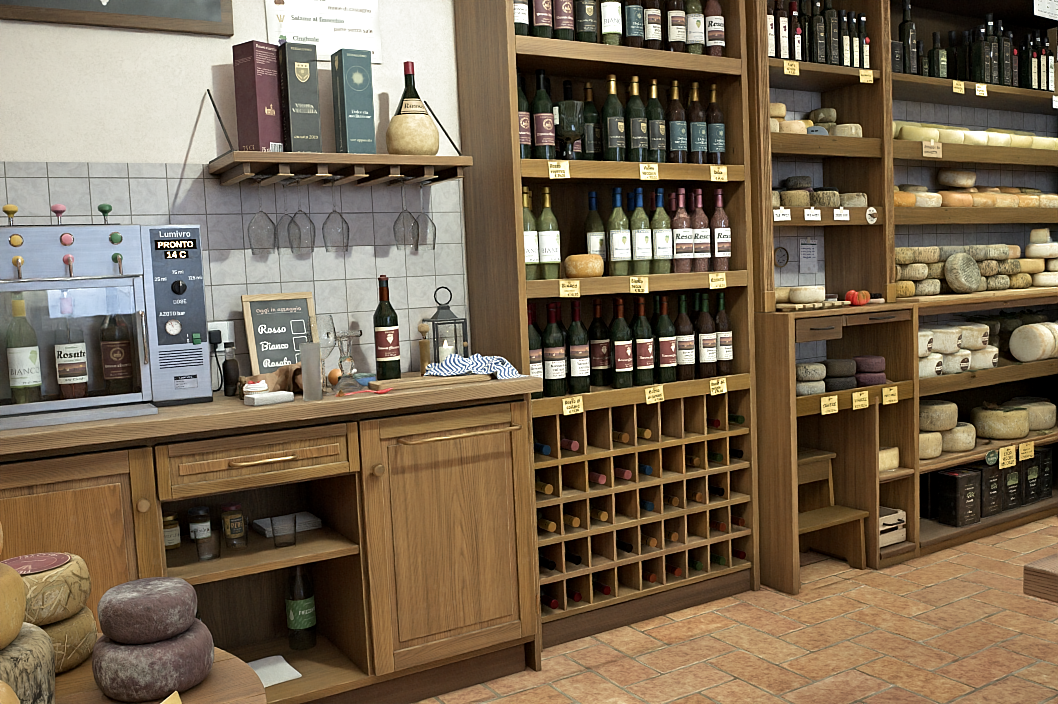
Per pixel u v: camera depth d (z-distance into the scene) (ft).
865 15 12.270
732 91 11.121
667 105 11.334
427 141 9.380
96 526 7.247
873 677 8.975
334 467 8.204
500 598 9.146
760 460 11.595
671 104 10.797
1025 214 14.060
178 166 8.878
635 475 10.548
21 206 8.216
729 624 10.499
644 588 10.744
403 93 9.482
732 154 11.213
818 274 13.306
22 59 8.169
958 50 13.928
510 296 9.737
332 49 9.579
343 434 8.235
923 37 14.227
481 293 10.265
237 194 9.174
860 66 12.296
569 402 9.961
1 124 8.115
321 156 8.599
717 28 10.926
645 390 10.470
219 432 7.749
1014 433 13.692
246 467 7.839
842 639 9.916
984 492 13.386
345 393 8.504
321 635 9.593
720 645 9.924
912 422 12.316
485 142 9.913
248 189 9.226
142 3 8.581
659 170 10.421
